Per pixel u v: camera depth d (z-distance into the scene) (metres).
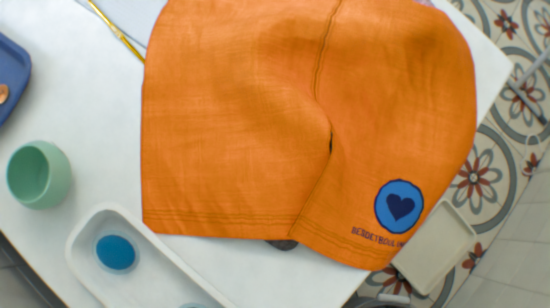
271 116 0.388
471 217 1.252
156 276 0.405
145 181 0.413
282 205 0.391
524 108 1.282
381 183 0.412
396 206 0.408
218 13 0.426
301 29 0.389
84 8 0.433
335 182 0.384
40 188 0.413
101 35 0.430
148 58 0.420
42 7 0.434
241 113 0.404
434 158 0.406
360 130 0.416
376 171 0.413
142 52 0.427
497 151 1.270
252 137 0.401
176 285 0.404
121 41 0.429
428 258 1.240
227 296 0.406
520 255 1.025
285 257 0.409
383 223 0.406
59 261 0.409
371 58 0.385
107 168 0.417
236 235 0.395
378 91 0.398
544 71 1.295
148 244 0.407
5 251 0.564
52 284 0.407
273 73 0.391
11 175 0.376
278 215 0.391
